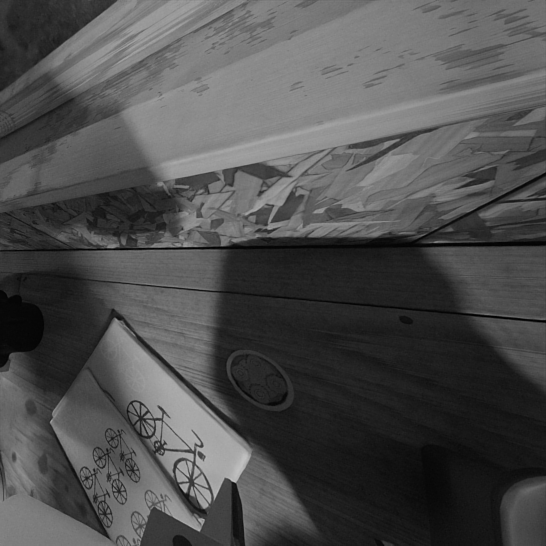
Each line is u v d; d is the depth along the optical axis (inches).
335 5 4.68
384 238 8.26
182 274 12.43
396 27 3.90
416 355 7.23
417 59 3.57
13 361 17.18
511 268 6.87
